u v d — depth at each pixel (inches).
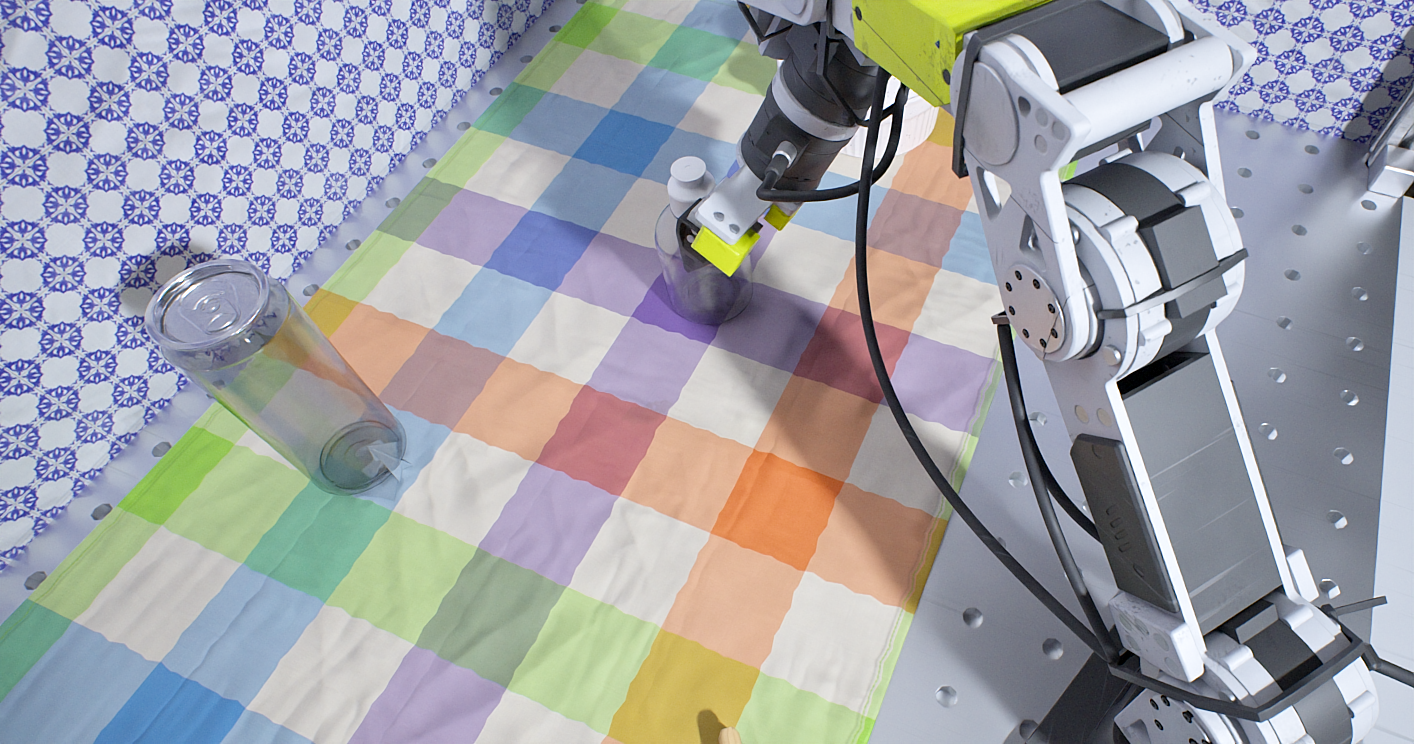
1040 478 14.90
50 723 19.51
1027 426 14.75
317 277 26.50
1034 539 21.67
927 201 27.91
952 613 20.67
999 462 22.84
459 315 25.61
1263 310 25.46
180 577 21.31
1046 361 14.04
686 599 20.88
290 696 19.75
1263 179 28.37
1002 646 20.24
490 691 19.76
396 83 27.94
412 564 21.43
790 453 22.99
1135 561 13.95
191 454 23.17
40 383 20.86
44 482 21.72
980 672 19.92
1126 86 10.66
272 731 19.34
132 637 20.53
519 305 25.79
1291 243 26.86
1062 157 10.74
